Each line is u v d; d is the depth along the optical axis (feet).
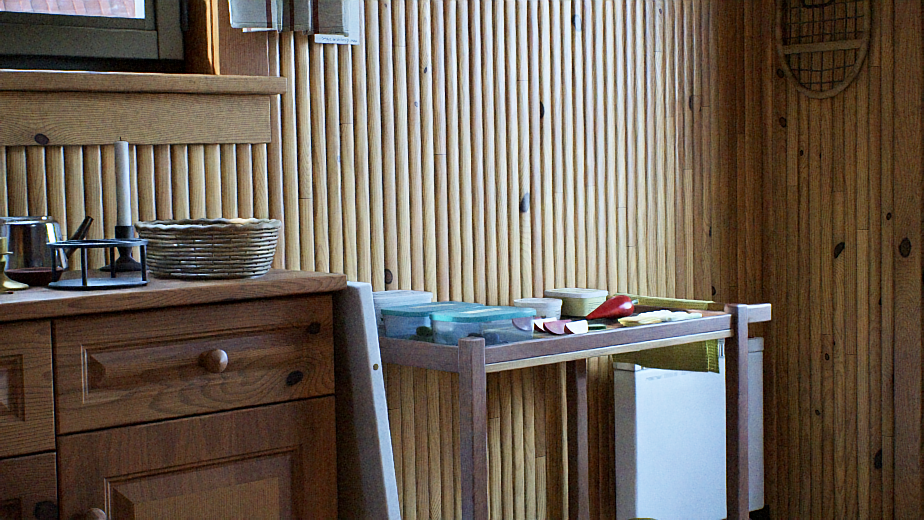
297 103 8.678
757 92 11.512
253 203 8.512
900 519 10.784
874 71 10.794
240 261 6.919
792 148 11.376
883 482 10.947
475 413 7.607
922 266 10.548
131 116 7.892
